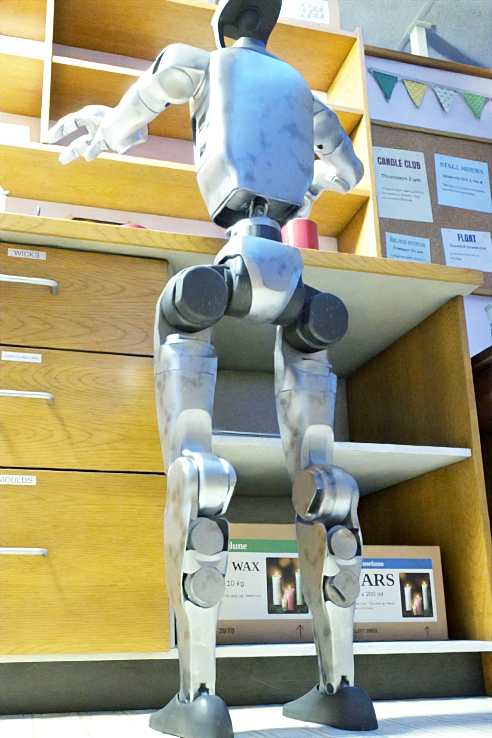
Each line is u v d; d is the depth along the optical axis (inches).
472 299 88.17
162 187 74.95
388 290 58.67
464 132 94.66
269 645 49.42
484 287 88.33
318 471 41.92
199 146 46.31
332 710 39.16
